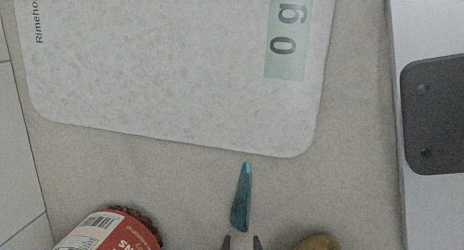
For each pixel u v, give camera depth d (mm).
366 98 210
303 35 189
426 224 218
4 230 275
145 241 262
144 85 225
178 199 275
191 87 217
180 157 260
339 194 238
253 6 190
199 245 287
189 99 221
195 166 259
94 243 236
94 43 223
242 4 191
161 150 262
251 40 197
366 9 192
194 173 262
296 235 259
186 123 227
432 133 188
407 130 190
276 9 187
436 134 187
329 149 228
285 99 205
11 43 262
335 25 200
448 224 214
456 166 191
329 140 226
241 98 211
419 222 219
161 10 204
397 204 230
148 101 229
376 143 218
